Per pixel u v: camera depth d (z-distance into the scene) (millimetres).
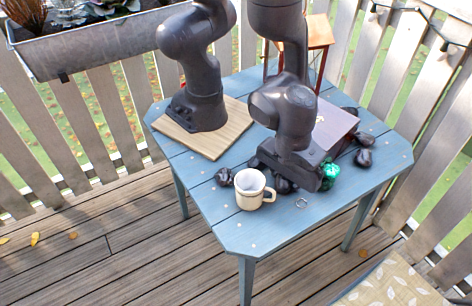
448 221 1245
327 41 1031
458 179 1139
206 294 1465
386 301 966
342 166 1019
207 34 862
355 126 1002
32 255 1591
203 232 1665
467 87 992
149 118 1169
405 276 1015
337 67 1454
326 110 1035
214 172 1007
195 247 1612
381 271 1027
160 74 1510
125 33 1094
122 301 1448
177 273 1528
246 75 1333
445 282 1379
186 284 1495
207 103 1026
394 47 1161
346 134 977
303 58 787
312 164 802
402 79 1185
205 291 1483
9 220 1718
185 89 1038
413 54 1109
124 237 1650
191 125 1109
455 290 1475
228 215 908
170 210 1751
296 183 906
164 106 1211
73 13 1014
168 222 1704
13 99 1256
